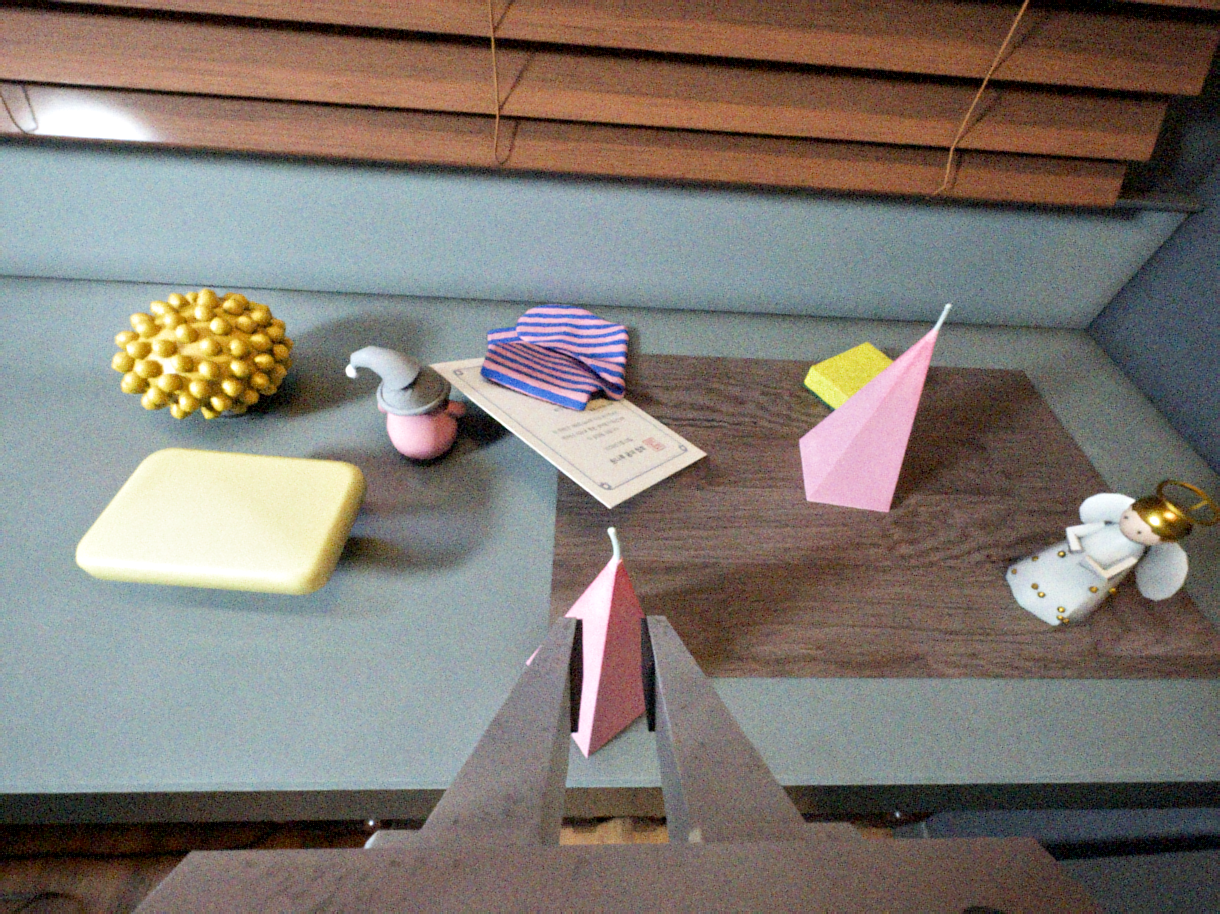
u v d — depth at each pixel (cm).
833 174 43.2
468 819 8.4
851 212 49.9
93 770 28.2
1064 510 43.9
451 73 38.5
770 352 54.3
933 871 5.5
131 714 30.0
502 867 5.6
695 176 42.7
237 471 33.7
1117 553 32.9
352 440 43.3
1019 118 41.4
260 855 5.8
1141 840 53.4
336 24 35.4
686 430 46.5
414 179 46.9
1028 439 48.9
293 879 5.5
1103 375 55.8
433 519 39.2
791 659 34.5
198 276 53.7
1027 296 57.3
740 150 42.3
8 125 39.2
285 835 86.1
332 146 40.8
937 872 5.5
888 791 33.0
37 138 40.0
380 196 48.0
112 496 38.5
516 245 51.8
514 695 12.4
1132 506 32.1
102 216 48.9
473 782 9.3
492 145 41.3
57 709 29.9
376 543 37.7
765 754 31.0
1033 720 33.3
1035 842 5.9
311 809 34.4
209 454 34.4
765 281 55.3
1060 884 5.3
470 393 39.8
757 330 56.4
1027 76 38.4
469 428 45.0
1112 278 55.8
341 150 40.9
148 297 52.8
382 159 41.3
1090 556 34.0
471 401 47.0
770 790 9.0
